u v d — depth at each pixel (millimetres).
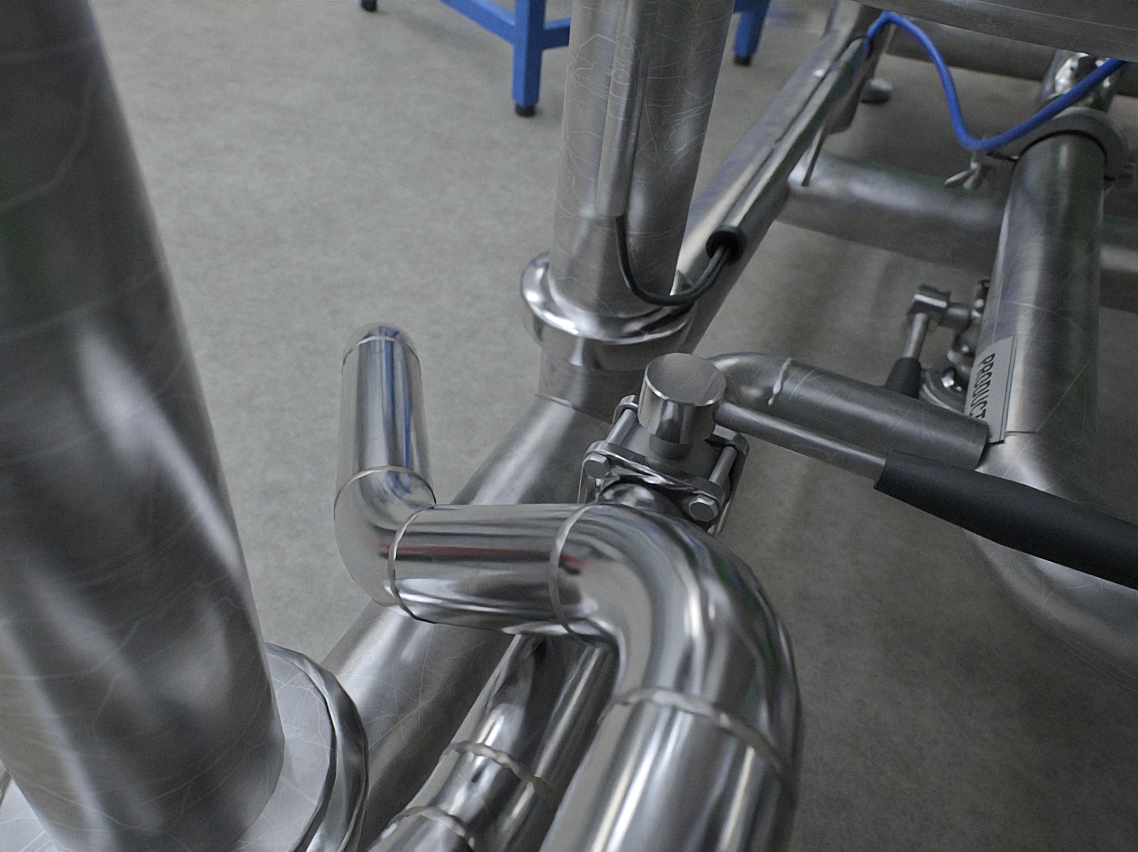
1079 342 436
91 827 219
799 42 1891
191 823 231
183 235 1098
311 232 1135
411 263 1104
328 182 1241
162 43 1539
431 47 1677
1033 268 491
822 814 617
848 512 839
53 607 164
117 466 154
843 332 1074
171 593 181
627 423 359
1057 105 546
